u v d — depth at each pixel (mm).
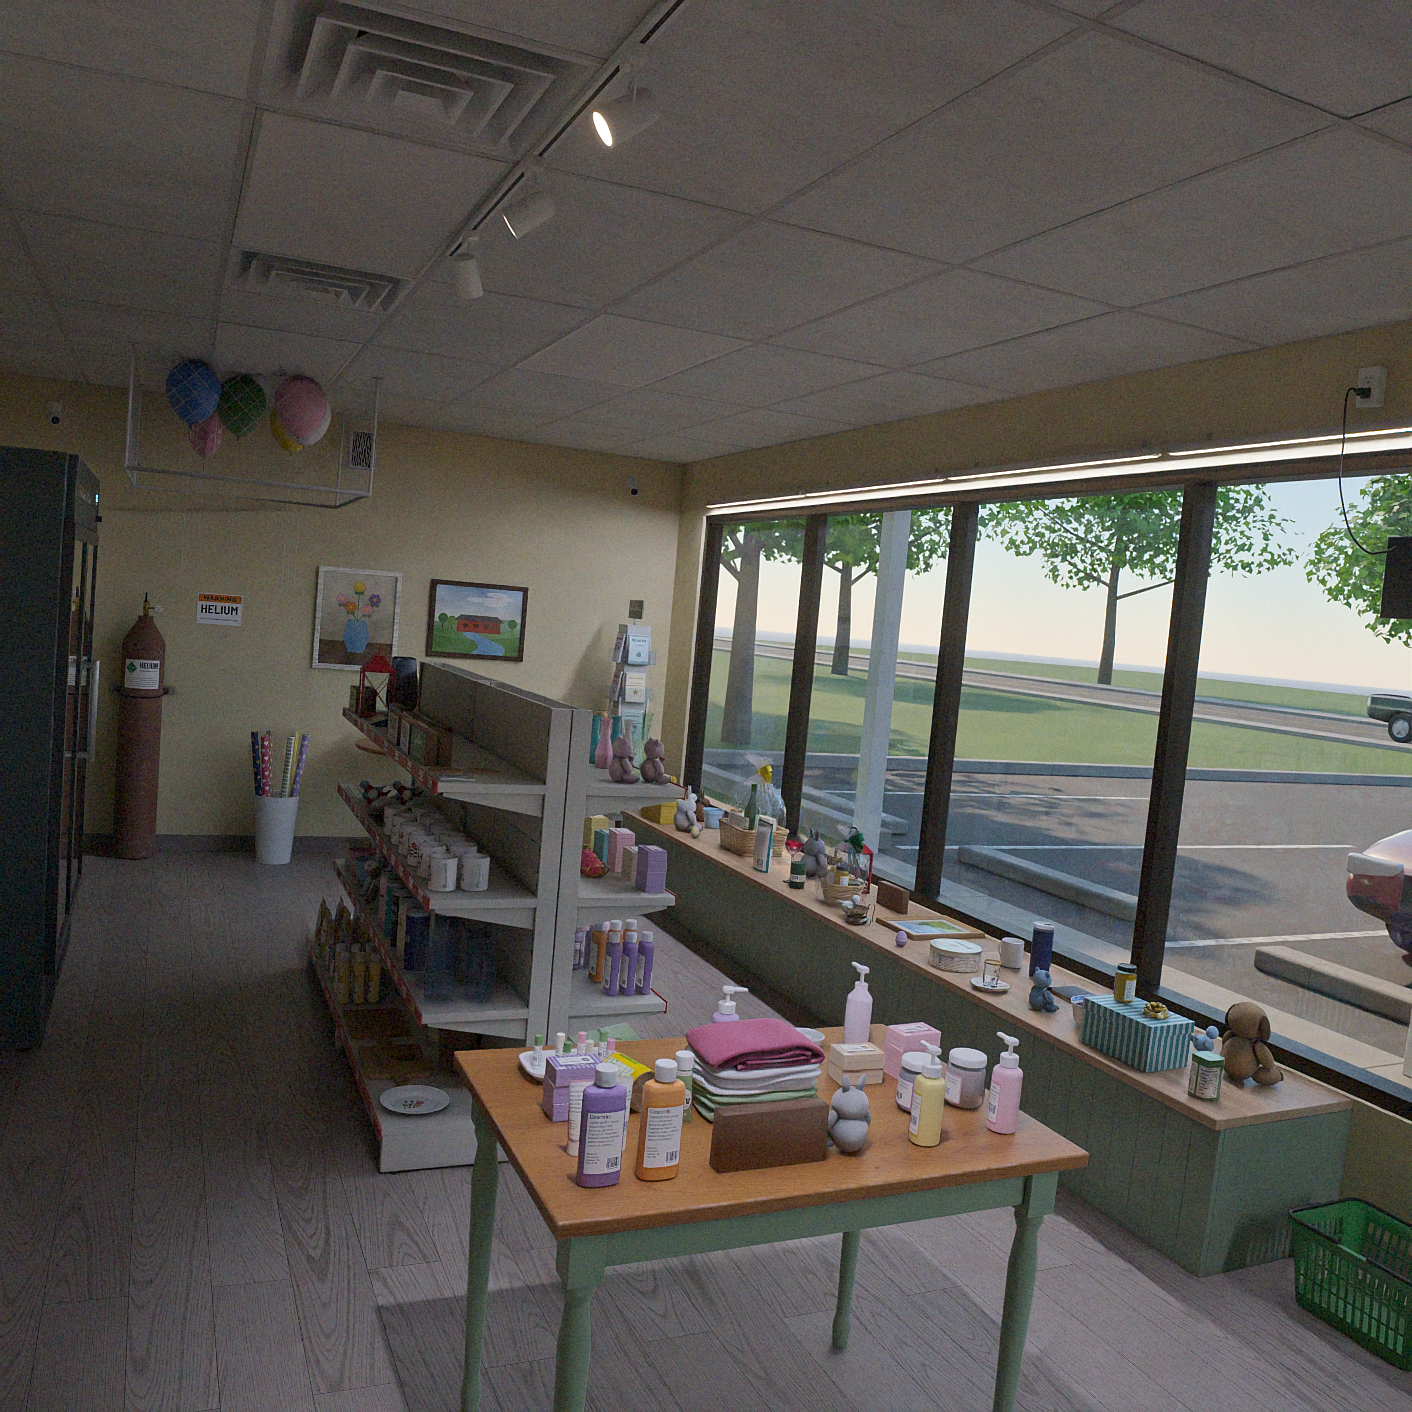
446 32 2204
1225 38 1902
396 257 3645
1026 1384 2642
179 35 2215
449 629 7583
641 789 3566
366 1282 2826
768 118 2403
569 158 2717
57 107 2609
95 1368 2398
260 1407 2340
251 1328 2597
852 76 2180
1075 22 1900
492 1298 2812
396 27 2150
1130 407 4318
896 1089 2376
